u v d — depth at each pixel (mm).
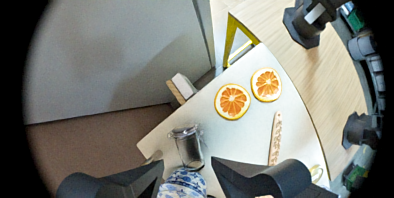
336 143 257
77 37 106
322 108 276
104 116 397
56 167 104
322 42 260
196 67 775
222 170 65
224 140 211
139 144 244
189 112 220
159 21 238
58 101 139
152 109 834
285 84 188
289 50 294
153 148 238
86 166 197
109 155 308
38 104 83
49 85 98
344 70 241
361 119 200
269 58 192
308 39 267
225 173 60
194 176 185
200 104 216
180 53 467
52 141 128
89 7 86
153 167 60
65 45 93
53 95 118
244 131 205
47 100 105
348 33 713
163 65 456
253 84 194
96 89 250
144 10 179
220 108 205
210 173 218
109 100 348
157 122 781
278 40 299
